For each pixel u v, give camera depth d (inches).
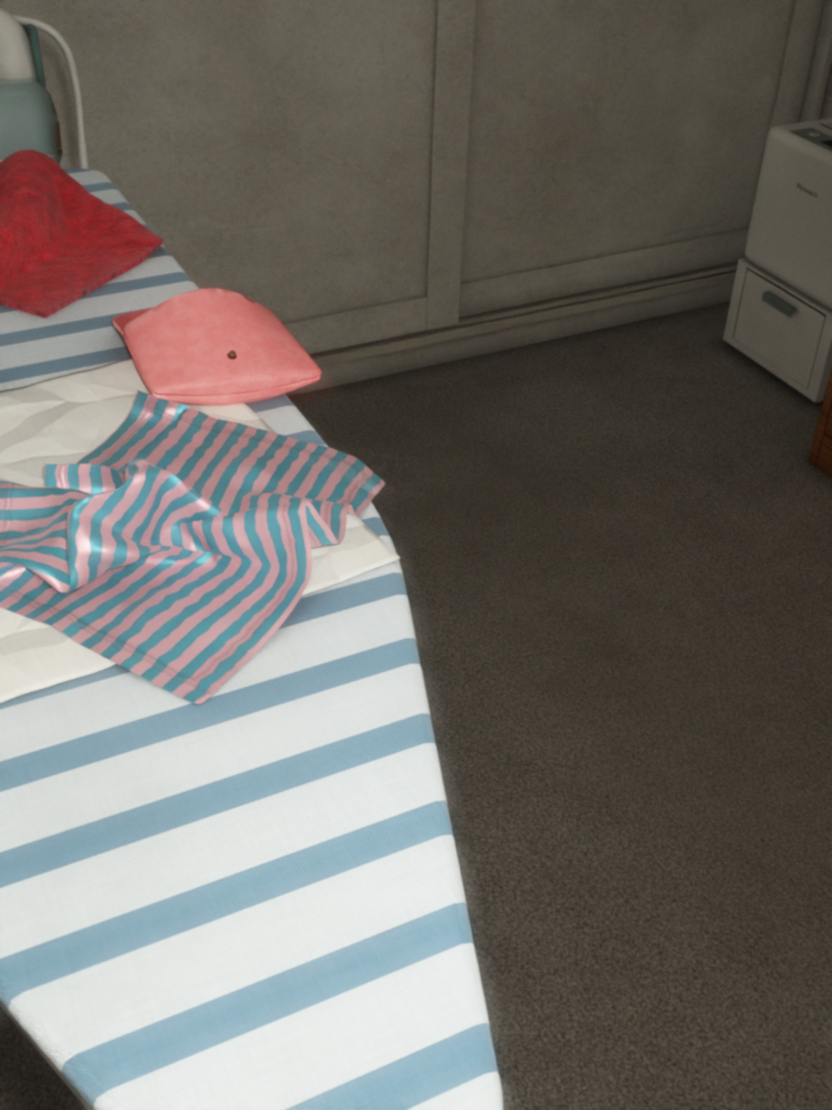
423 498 88.07
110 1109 16.54
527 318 104.69
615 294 107.84
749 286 103.06
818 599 80.26
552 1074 53.56
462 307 102.78
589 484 90.12
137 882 19.42
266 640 23.85
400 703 22.78
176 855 19.86
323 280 94.56
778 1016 56.11
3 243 35.42
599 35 94.86
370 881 19.57
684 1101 52.76
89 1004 17.71
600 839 63.95
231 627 24.13
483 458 92.48
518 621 77.61
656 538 85.07
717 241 111.46
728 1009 56.32
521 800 65.89
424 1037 17.45
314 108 86.66
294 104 85.85
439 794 21.10
